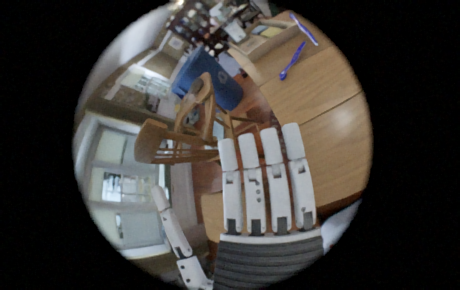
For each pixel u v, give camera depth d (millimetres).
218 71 904
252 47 301
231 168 80
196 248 933
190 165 1851
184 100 693
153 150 253
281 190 58
